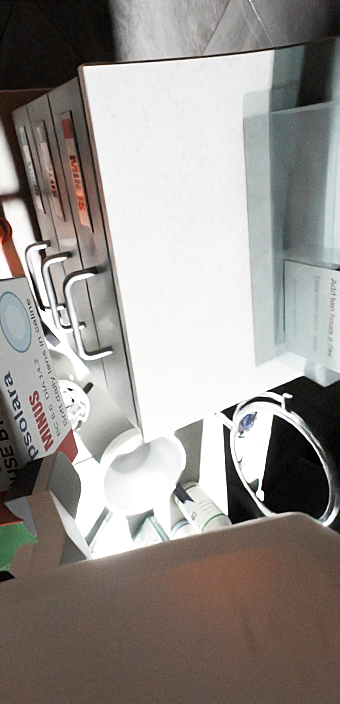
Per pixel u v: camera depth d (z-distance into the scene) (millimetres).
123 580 77
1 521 138
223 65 309
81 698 66
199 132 318
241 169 346
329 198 402
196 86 305
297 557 69
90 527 786
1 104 485
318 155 378
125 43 1213
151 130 301
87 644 71
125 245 323
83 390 668
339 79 359
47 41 1129
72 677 69
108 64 274
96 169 300
